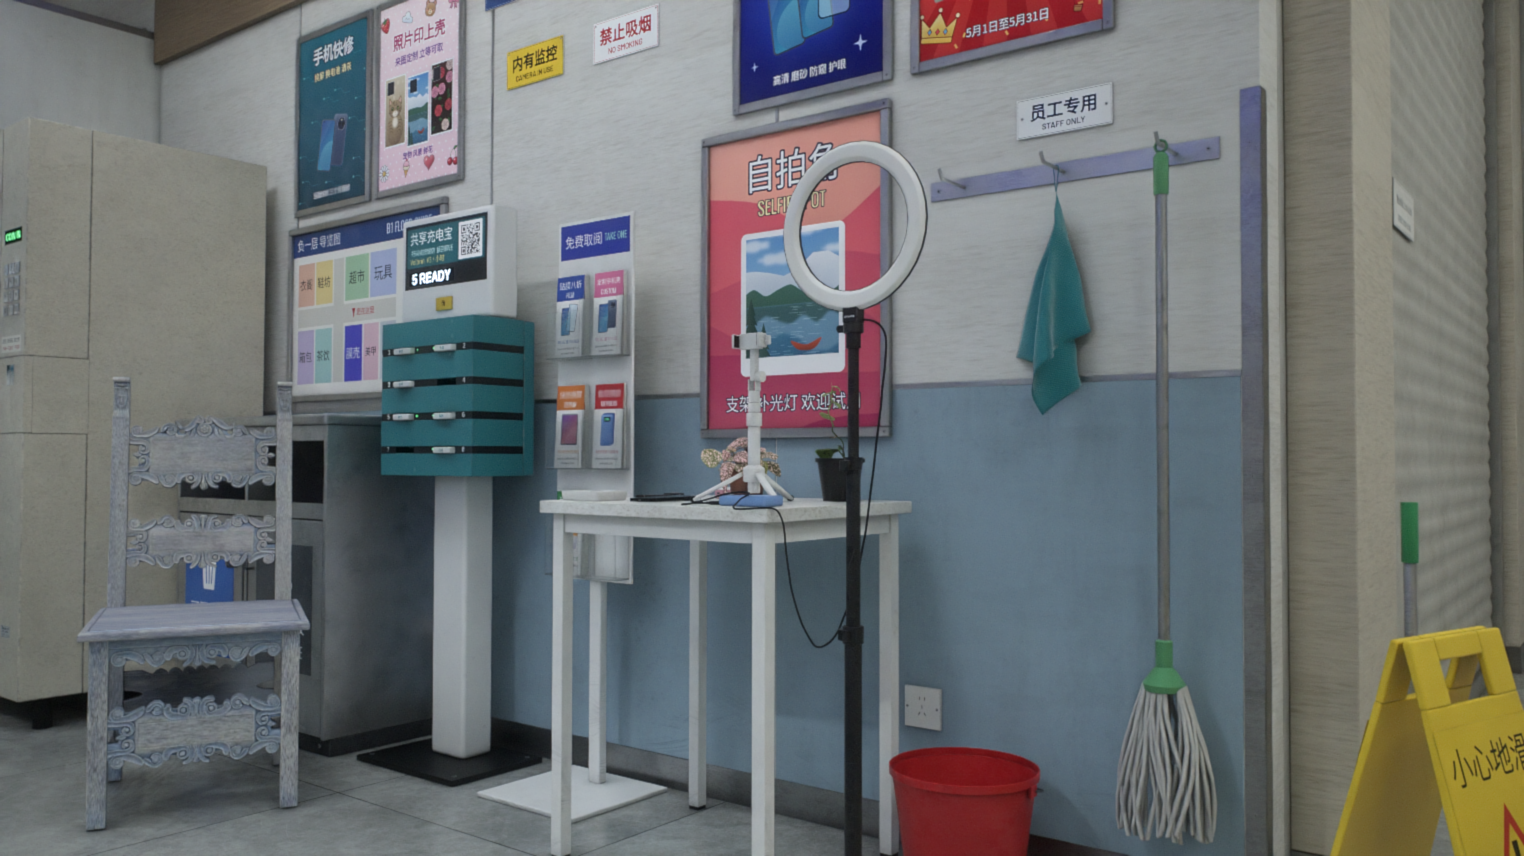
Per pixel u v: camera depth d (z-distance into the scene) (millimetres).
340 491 3213
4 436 3513
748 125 2789
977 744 2376
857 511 1735
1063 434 2277
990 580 2367
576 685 3111
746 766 2746
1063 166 2287
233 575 3476
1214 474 2097
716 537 2137
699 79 2890
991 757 2286
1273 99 2137
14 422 3467
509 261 3074
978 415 2392
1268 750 2038
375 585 3296
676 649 2892
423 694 3418
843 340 2597
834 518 2244
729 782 2775
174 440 3052
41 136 3480
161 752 2609
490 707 3167
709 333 2842
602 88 3103
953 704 2412
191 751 2633
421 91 3589
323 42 3938
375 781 2946
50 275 3494
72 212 3545
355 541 3247
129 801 2770
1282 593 2137
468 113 3455
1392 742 1516
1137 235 2196
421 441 3100
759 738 2058
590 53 3135
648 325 2979
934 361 2460
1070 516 2264
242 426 3128
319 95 3946
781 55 2723
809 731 2636
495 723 3310
